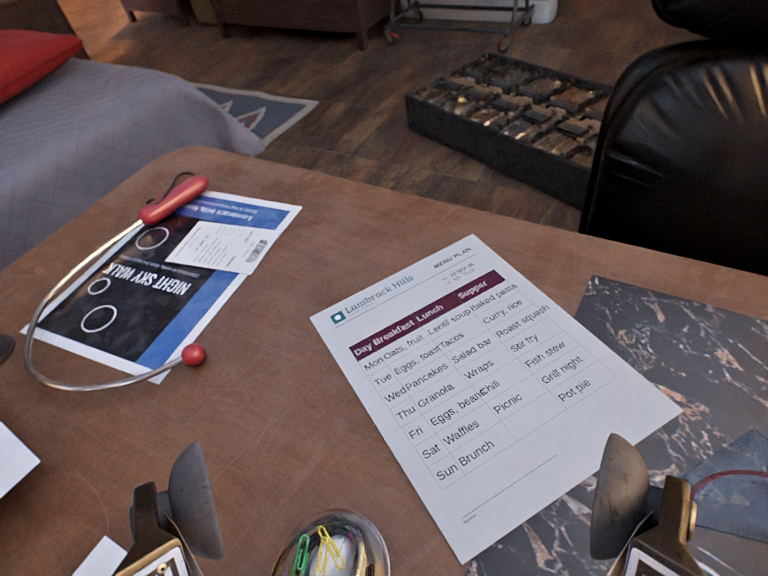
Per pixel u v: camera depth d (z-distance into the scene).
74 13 4.469
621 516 0.144
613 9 2.752
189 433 0.451
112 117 1.342
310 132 2.331
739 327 0.437
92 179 1.326
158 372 0.488
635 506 0.146
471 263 0.543
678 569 0.121
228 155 0.792
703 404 0.395
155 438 0.453
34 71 1.472
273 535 0.379
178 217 0.692
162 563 0.136
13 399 0.511
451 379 0.446
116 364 0.521
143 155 1.431
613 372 0.425
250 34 3.398
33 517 0.419
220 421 0.455
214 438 0.444
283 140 2.318
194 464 0.160
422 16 3.049
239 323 0.536
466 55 2.646
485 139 1.857
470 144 1.941
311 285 0.559
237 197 0.704
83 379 0.515
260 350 0.506
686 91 0.601
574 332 0.459
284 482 0.406
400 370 0.461
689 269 0.493
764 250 0.646
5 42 1.476
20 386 0.522
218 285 0.582
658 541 0.128
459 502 0.372
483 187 1.841
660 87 0.615
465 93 2.053
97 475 0.437
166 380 0.498
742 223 0.639
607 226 0.730
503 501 0.367
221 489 0.410
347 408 0.444
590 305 0.478
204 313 0.553
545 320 0.474
